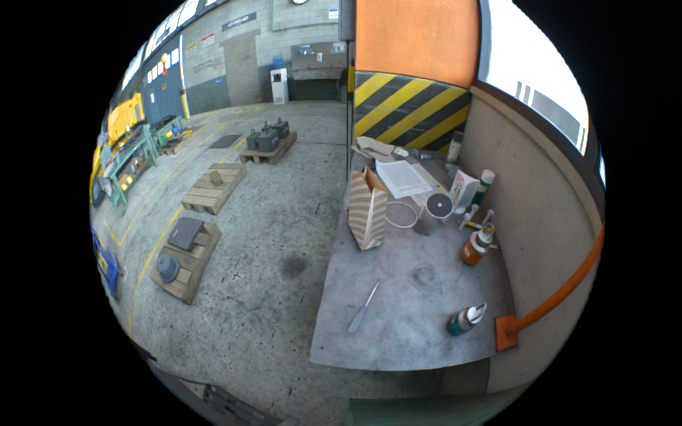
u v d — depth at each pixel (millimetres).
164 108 4917
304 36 3699
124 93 3544
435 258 660
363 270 633
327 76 4117
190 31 2930
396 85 1075
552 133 366
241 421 407
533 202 518
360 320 494
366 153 1150
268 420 499
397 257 668
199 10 2303
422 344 444
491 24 564
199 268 1315
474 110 1009
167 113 5096
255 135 2521
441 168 1084
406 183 965
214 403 452
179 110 5053
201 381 512
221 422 165
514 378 259
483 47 720
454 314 501
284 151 2729
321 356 428
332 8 3104
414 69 982
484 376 461
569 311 174
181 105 4913
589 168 181
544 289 364
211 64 4100
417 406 462
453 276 602
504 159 732
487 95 777
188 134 3444
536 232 483
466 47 788
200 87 4635
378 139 1352
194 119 4871
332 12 3185
